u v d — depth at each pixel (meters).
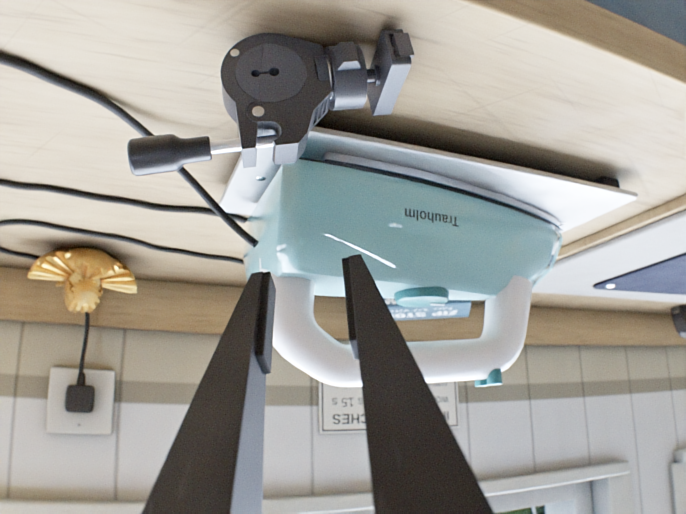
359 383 0.363
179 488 0.091
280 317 0.348
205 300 0.755
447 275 0.389
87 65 0.283
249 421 0.108
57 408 0.644
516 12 0.258
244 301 0.138
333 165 0.350
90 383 0.669
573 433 0.955
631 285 0.733
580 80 0.309
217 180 0.435
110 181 0.429
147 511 0.088
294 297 0.352
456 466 0.087
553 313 0.993
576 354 1.011
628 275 0.674
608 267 0.649
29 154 0.377
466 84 0.314
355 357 0.126
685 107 0.334
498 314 0.421
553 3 0.274
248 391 0.112
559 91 0.320
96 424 0.657
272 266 0.349
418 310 0.718
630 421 1.018
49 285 0.677
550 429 0.937
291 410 0.774
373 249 0.356
